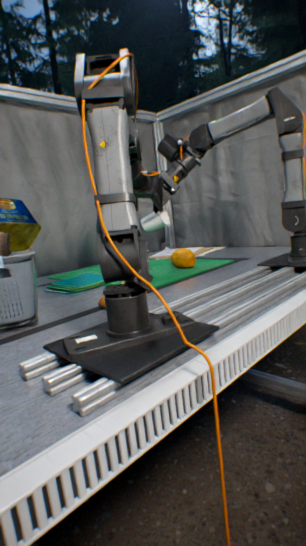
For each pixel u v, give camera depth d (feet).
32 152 4.313
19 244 2.458
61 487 0.918
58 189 4.585
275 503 3.725
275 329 1.823
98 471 1.007
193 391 1.315
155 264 4.266
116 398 1.209
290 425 4.948
